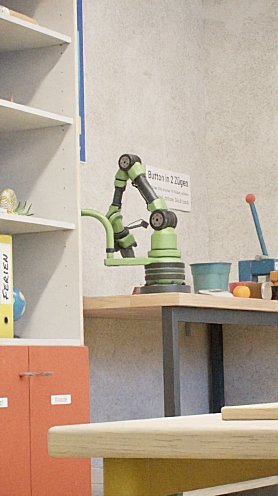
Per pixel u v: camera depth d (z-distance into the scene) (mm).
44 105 4762
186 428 1168
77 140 4699
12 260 4785
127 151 5818
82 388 4591
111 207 5165
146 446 1183
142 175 5108
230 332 6333
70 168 4697
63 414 4483
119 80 5797
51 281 4705
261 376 6248
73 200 4684
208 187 6430
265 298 5326
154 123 6035
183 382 6117
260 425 1149
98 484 4904
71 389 4533
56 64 4749
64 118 4660
